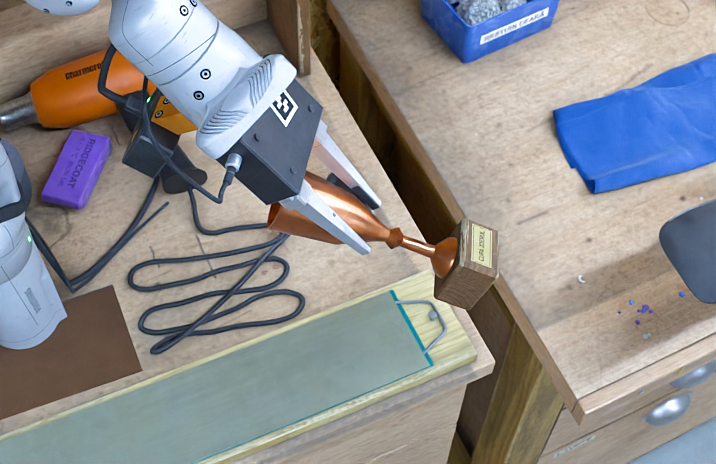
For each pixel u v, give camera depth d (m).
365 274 1.267
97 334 1.216
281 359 1.182
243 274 1.264
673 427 1.917
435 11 1.440
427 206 1.718
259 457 1.141
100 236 1.288
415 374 1.179
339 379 1.171
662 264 1.282
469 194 1.331
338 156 0.941
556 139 1.381
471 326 1.232
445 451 1.468
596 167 1.353
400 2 1.508
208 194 0.816
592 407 1.179
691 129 1.390
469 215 1.315
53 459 1.110
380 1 1.508
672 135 1.384
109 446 1.121
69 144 1.332
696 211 1.106
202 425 1.137
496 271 0.957
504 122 1.394
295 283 1.259
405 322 1.210
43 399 1.170
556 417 1.499
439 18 1.439
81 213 1.306
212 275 1.260
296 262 1.274
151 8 0.772
